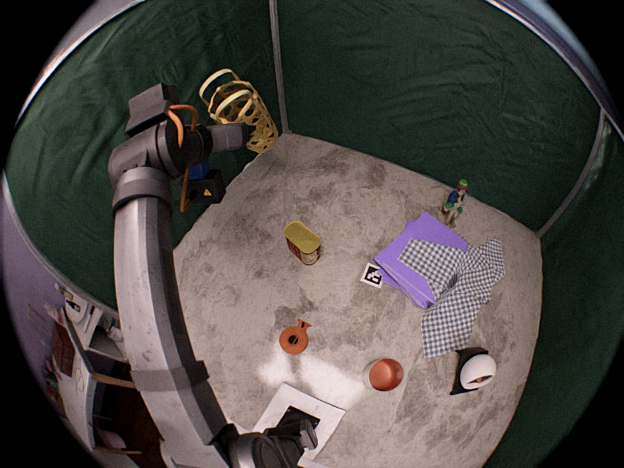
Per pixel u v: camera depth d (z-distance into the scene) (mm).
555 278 476
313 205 759
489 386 408
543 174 510
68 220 270
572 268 380
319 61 665
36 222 151
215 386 450
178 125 187
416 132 720
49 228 204
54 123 129
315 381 472
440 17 352
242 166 852
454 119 608
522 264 614
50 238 212
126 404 780
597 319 140
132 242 124
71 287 283
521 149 518
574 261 376
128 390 861
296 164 872
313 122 905
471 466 232
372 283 610
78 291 306
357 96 721
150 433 695
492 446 259
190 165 270
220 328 540
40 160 122
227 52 509
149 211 136
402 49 507
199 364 122
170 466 57
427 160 788
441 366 471
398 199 772
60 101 114
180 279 613
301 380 473
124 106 322
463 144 653
